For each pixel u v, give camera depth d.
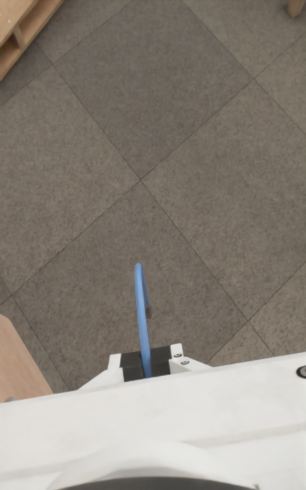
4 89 1.483
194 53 1.495
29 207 1.358
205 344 1.222
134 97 1.455
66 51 1.517
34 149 1.415
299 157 1.371
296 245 1.292
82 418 0.130
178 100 1.446
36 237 1.330
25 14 1.438
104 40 1.524
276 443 0.110
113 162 1.391
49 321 1.257
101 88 1.470
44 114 1.450
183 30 1.523
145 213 1.338
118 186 1.367
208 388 0.134
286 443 0.109
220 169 1.370
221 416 0.120
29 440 0.124
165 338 1.231
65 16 1.560
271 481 0.094
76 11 1.564
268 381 0.133
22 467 0.113
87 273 1.292
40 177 1.386
